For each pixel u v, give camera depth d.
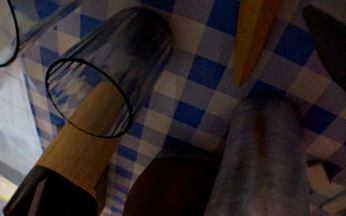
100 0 0.221
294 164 0.168
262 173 0.160
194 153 0.298
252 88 0.232
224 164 0.191
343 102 0.207
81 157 0.215
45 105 0.360
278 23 0.185
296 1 0.169
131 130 0.330
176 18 0.211
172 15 0.210
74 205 0.079
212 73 0.236
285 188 0.150
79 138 0.224
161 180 0.265
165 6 0.207
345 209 0.303
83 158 0.215
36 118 0.395
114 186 0.458
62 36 0.263
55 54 0.284
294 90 0.218
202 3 0.195
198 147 0.310
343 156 0.246
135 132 0.330
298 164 0.171
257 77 0.223
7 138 2.358
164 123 0.301
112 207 0.535
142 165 0.377
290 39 0.190
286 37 0.190
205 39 0.215
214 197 0.170
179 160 0.288
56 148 0.213
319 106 0.219
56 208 0.072
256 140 0.186
